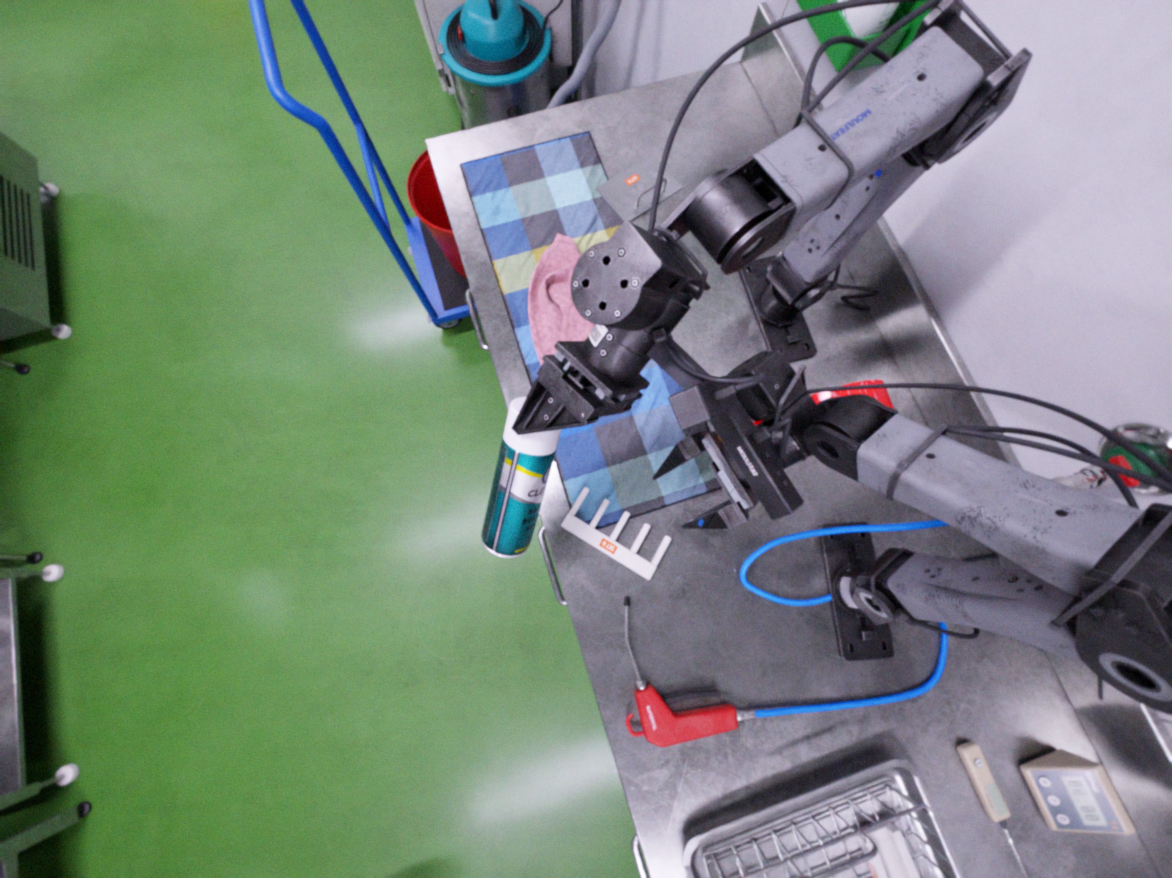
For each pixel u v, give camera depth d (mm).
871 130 374
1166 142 434
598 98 914
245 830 1374
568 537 718
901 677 678
